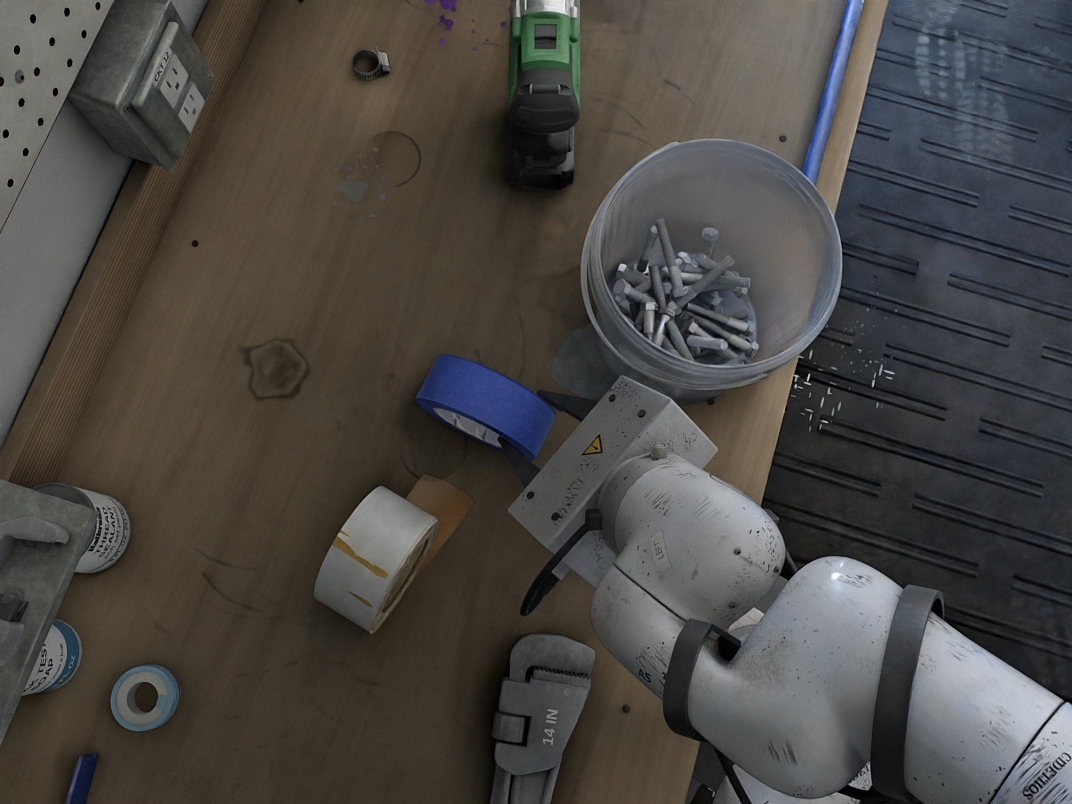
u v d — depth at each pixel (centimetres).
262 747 76.5
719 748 46.5
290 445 82.6
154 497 81.3
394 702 77.5
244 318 85.4
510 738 74.3
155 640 78.4
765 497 172.5
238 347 84.7
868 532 171.2
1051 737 38.6
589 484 59.2
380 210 88.1
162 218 85.9
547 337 85.4
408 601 79.5
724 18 93.7
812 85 92.0
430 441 82.9
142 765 76.1
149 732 76.7
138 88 69.9
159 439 82.6
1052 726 39.0
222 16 85.4
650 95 91.5
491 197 88.6
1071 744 38.3
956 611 168.0
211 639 78.5
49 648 72.9
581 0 94.0
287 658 78.2
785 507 172.1
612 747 76.9
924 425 176.2
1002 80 194.3
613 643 50.5
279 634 78.7
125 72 69.5
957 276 183.6
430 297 86.1
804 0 94.3
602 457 60.1
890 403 177.2
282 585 79.7
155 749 76.4
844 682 43.0
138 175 81.0
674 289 80.4
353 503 81.4
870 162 189.3
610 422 62.0
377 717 77.2
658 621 49.1
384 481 81.9
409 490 81.8
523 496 63.4
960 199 187.6
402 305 85.9
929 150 190.1
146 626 78.7
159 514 81.0
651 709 77.7
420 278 86.6
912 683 41.3
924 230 185.9
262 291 86.0
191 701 77.3
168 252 86.8
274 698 77.5
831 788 44.2
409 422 83.3
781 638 45.4
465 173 89.2
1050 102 193.2
